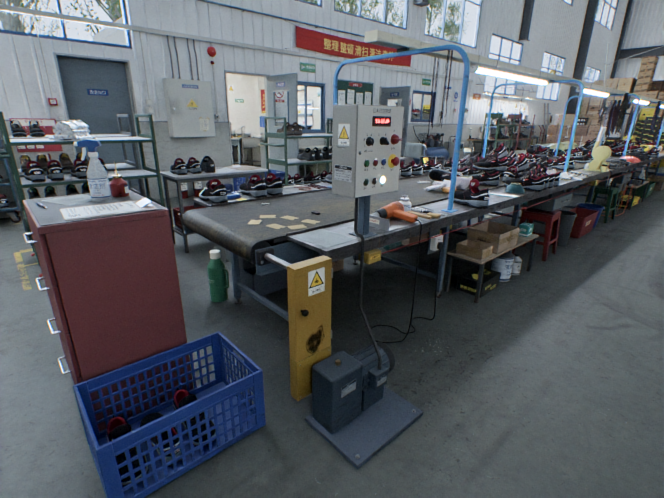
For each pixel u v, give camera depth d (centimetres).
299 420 167.0
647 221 520.4
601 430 164.1
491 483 139.3
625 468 146.2
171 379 169.6
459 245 278.8
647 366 208.1
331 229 189.7
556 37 1461.8
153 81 563.4
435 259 364.5
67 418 166.1
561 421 168.7
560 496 134.8
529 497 134.3
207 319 249.5
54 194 351.3
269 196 262.1
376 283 308.7
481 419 169.2
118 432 141.6
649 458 150.7
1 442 153.4
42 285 295.5
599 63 1867.9
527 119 1475.4
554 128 1165.9
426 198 269.7
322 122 805.9
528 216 367.8
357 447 151.3
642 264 359.9
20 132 317.1
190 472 141.7
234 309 263.1
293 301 145.1
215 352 181.5
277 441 155.9
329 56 768.1
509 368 204.6
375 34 211.2
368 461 147.4
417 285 306.1
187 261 349.5
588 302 281.6
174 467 136.5
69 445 152.5
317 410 160.6
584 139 1114.9
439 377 196.5
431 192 292.7
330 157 473.0
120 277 148.7
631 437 160.7
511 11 1192.6
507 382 193.5
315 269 146.8
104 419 153.7
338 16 755.9
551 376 198.6
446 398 181.7
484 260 267.1
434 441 157.1
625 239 437.3
